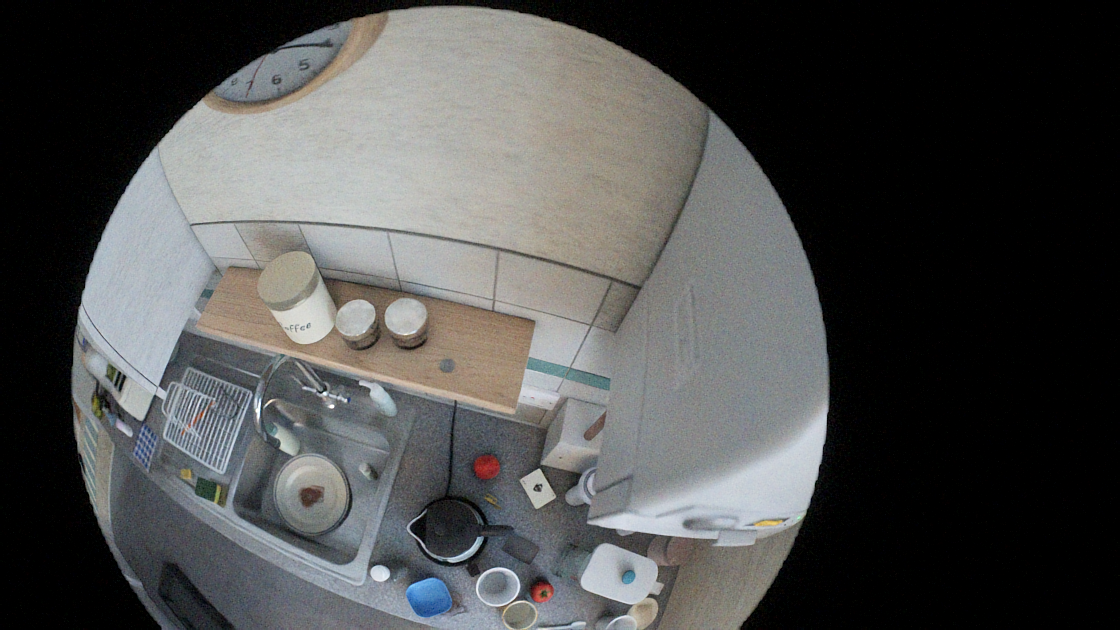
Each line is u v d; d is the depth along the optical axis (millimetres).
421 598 869
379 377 591
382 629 1596
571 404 817
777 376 131
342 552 1080
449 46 222
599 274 472
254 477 1084
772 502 194
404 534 942
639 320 434
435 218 473
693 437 230
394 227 508
